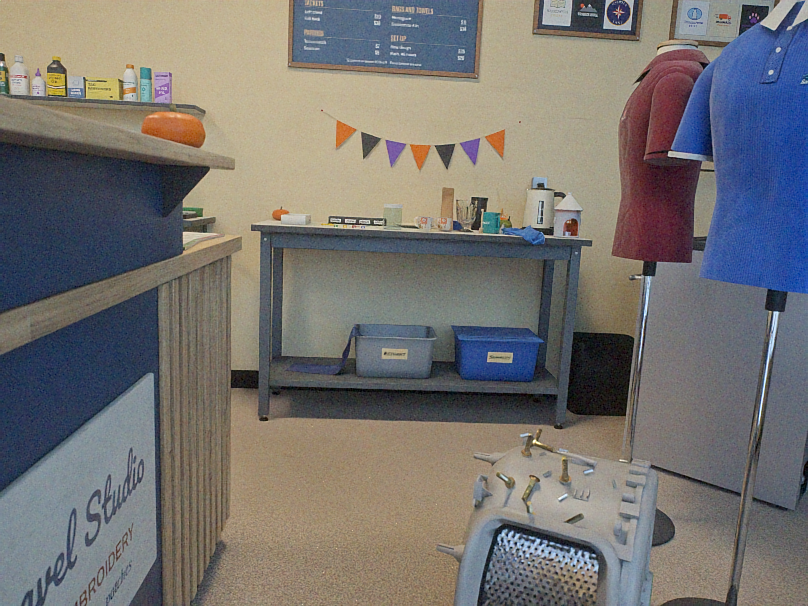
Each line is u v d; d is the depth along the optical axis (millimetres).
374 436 2758
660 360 2481
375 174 3187
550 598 1130
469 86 3142
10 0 2958
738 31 3164
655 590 1747
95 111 3061
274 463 2436
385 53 3085
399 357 2937
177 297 1240
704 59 1806
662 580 1796
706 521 2150
